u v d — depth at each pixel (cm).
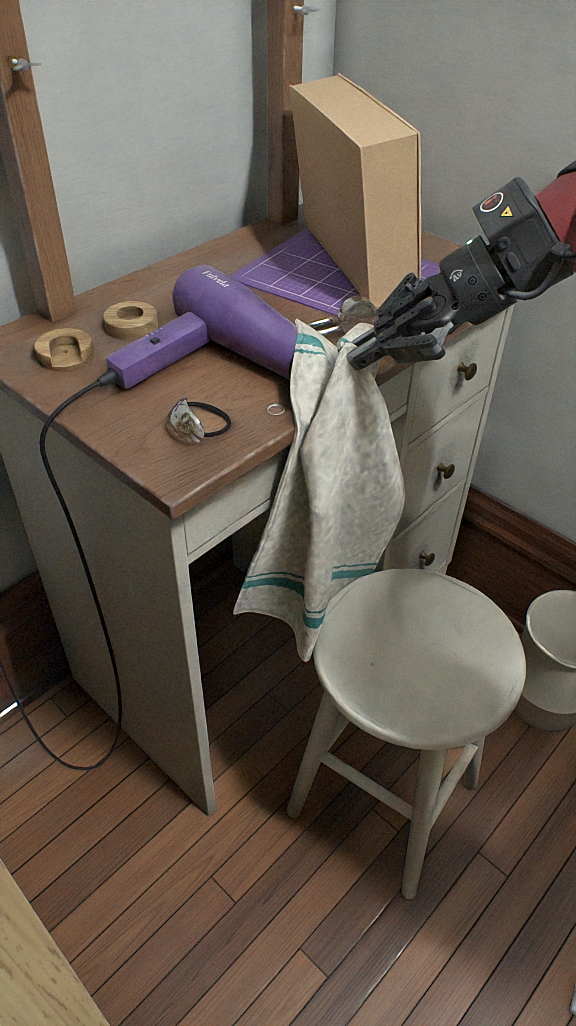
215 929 111.6
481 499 144.3
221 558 164.6
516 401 128.2
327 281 105.2
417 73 110.7
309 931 111.6
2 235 93.1
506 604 152.7
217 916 112.9
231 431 80.3
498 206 66.4
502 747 134.2
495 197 67.2
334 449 82.2
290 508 90.6
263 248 113.2
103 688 130.1
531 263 67.8
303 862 119.0
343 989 106.0
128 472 75.2
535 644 124.6
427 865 118.9
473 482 144.9
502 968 108.2
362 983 106.6
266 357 85.5
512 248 67.4
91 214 101.1
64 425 80.7
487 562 150.4
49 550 111.1
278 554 95.4
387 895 115.5
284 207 117.4
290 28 100.7
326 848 120.7
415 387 102.2
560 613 136.3
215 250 112.5
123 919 112.3
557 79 97.4
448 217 119.5
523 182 66.2
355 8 112.3
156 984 106.1
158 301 100.8
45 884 115.7
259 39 107.0
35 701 139.4
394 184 87.9
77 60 89.0
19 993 18.9
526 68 99.5
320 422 80.2
